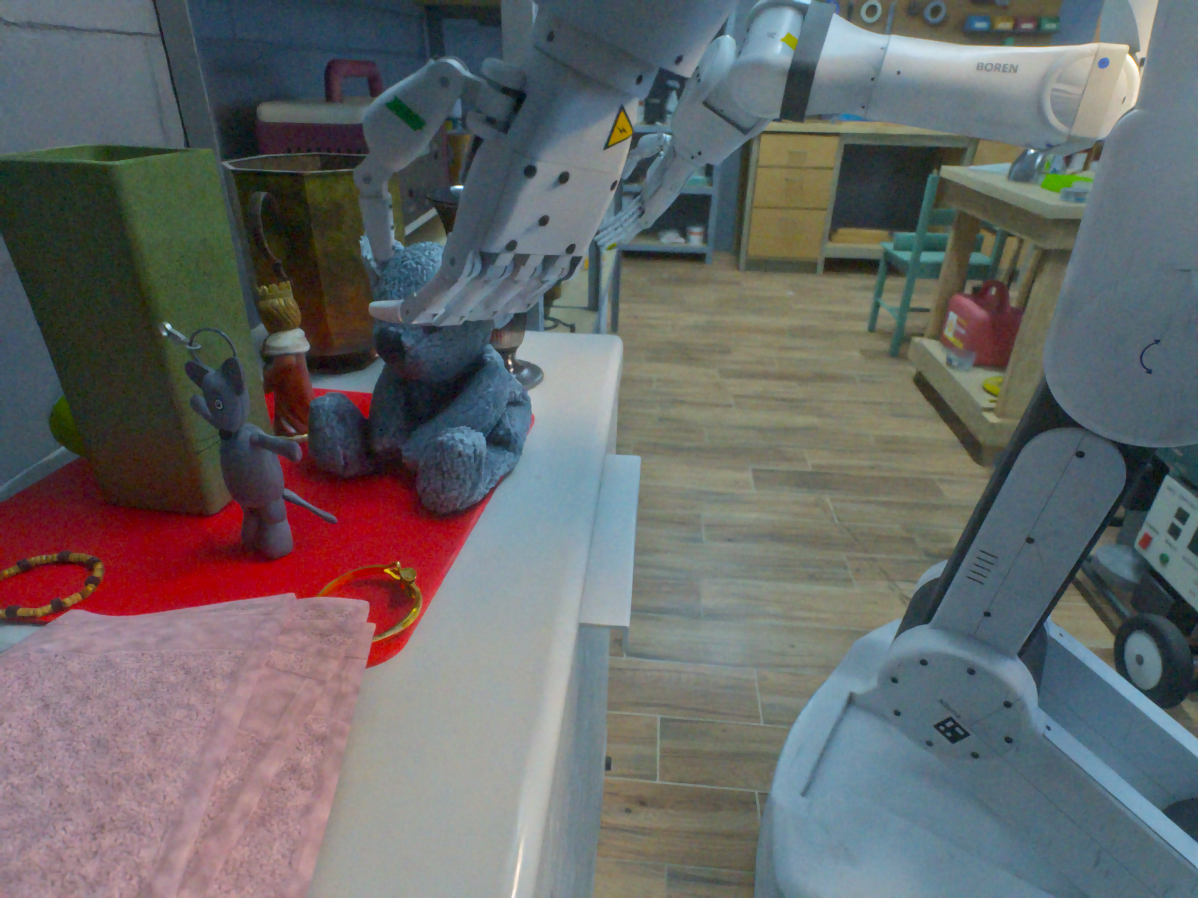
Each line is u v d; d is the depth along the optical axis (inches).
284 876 11.62
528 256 13.08
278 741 13.40
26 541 20.03
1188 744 31.81
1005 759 29.57
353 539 20.42
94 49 30.28
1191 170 19.43
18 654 14.10
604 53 10.66
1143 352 21.60
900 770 39.11
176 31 33.99
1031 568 27.30
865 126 164.38
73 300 18.38
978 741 29.97
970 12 171.72
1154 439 22.31
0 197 17.28
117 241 17.37
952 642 29.46
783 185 172.60
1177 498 59.34
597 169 12.49
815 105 29.72
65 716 12.96
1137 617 58.94
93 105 30.40
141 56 33.00
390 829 12.86
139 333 18.56
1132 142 19.90
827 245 179.18
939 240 128.71
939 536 79.85
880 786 38.20
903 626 32.75
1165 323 21.03
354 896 11.81
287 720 13.84
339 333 29.84
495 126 11.35
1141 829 27.41
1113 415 22.68
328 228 27.84
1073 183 81.00
